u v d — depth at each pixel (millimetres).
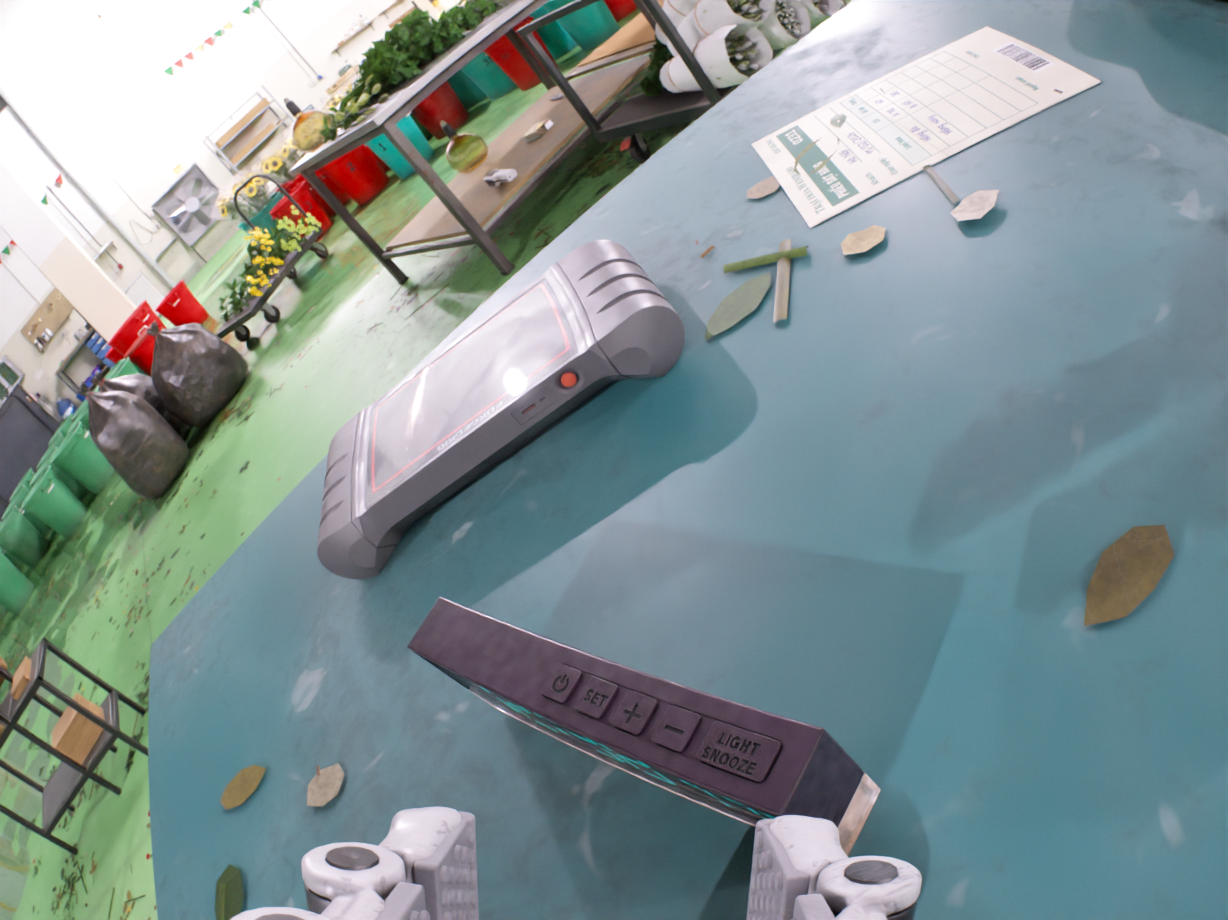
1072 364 243
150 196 11402
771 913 98
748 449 318
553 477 383
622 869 219
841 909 83
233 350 4129
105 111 10451
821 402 310
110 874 1747
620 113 2748
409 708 329
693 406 357
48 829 1869
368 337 3307
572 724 204
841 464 282
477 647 248
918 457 262
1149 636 168
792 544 272
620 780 244
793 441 305
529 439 418
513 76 5133
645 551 313
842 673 225
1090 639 180
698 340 390
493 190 2991
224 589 533
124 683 2556
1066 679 178
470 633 254
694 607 279
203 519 3125
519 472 404
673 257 465
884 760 197
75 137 10268
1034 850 151
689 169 544
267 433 3311
